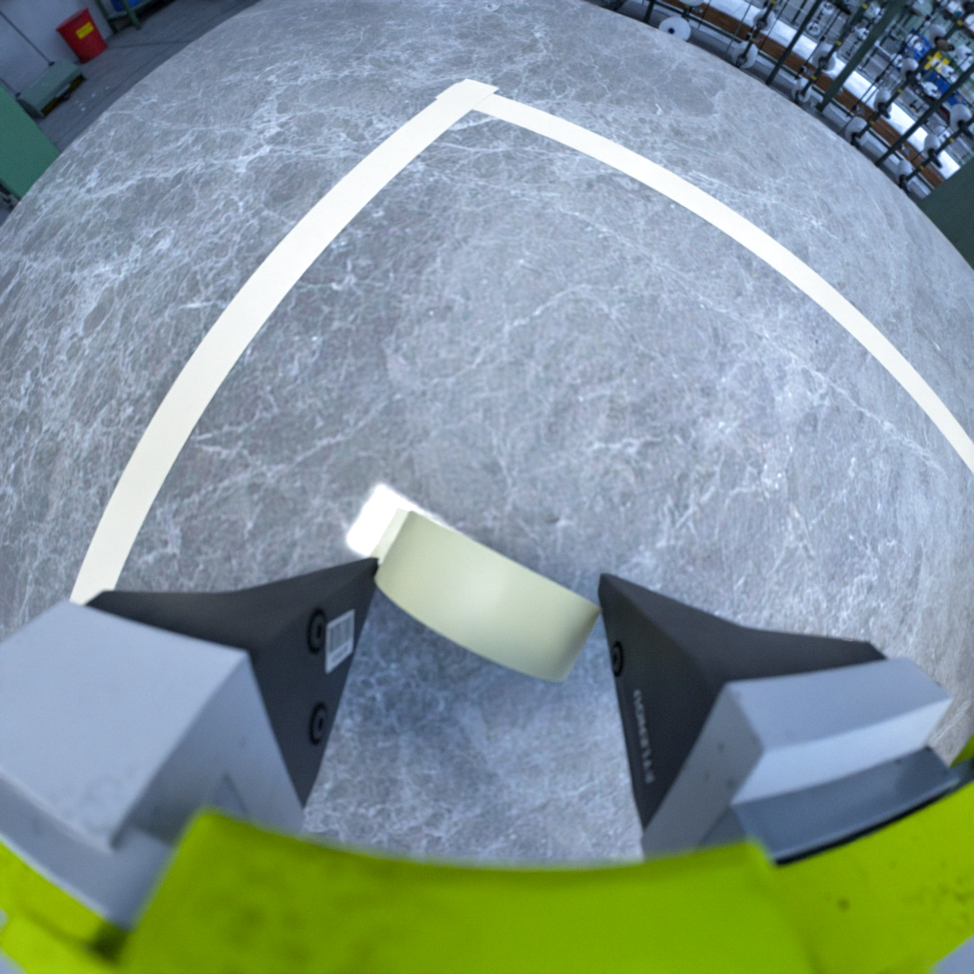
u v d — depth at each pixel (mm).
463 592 78
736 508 140
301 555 129
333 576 83
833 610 136
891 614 137
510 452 138
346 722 122
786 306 156
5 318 135
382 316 143
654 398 144
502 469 137
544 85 172
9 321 135
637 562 135
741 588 135
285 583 74
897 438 151
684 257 156
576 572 133
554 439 139
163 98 165
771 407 147
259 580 127
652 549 136
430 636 128
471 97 166
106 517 126
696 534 137
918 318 167
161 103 164
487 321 145
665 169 165
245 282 143
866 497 145
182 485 130
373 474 134
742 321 153
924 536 144
